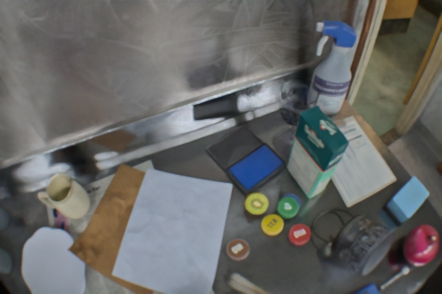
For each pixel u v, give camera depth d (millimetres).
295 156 494
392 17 2499
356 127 623
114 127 503
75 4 325
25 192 469
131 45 420
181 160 569
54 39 341
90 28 364
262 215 480
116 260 394
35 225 415
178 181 529
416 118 1618
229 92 577
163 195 504
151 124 538
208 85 560
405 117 1615
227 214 482
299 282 379
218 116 613
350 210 476
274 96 654
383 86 2072
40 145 449
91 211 464
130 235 435
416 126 1705
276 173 542
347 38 509
